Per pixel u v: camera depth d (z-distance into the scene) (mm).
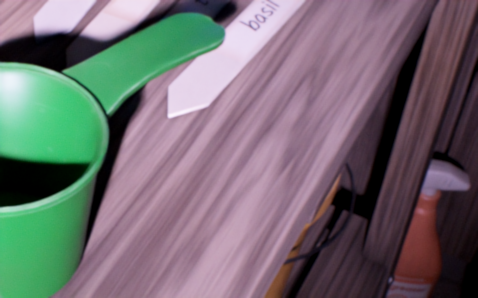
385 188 1098
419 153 1048
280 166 358
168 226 335
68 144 319
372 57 407
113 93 306
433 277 1332
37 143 328
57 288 310
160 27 329
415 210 1275
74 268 314
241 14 425
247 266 323
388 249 1148
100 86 310
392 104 1351
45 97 316
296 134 371
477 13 956
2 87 317
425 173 1106
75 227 295
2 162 335
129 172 354
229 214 340
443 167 1233
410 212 1115
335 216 1522
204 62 399
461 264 1499
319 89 391
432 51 970
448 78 978
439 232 1438
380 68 402
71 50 403
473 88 1274
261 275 322
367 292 1135
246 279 319
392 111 1357
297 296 1129
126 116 377
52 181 333
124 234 332
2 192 341
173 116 377
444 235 1436
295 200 346
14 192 341
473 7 922
